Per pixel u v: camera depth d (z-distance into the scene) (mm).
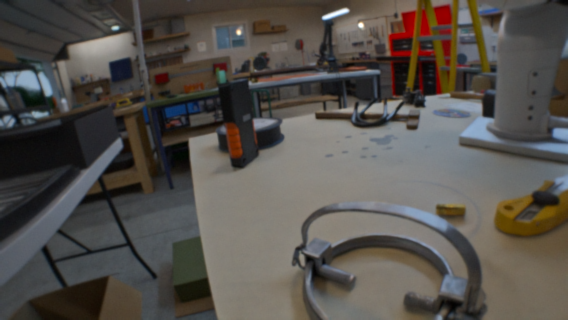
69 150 630
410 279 177
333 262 210
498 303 138
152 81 2400
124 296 854
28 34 3616
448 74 3906
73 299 837
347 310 161
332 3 6860
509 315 130
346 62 5953
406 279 178
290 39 7384
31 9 2906
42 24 3429
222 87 394
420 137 493
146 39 5604
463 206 234
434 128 543
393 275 185
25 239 343
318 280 193
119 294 841
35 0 2694
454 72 1291
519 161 332
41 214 405
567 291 139
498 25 3006
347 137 538
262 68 3288
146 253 1429
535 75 339
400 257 202
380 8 5236
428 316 143
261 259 223
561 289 140
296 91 7649
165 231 1658
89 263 1324
